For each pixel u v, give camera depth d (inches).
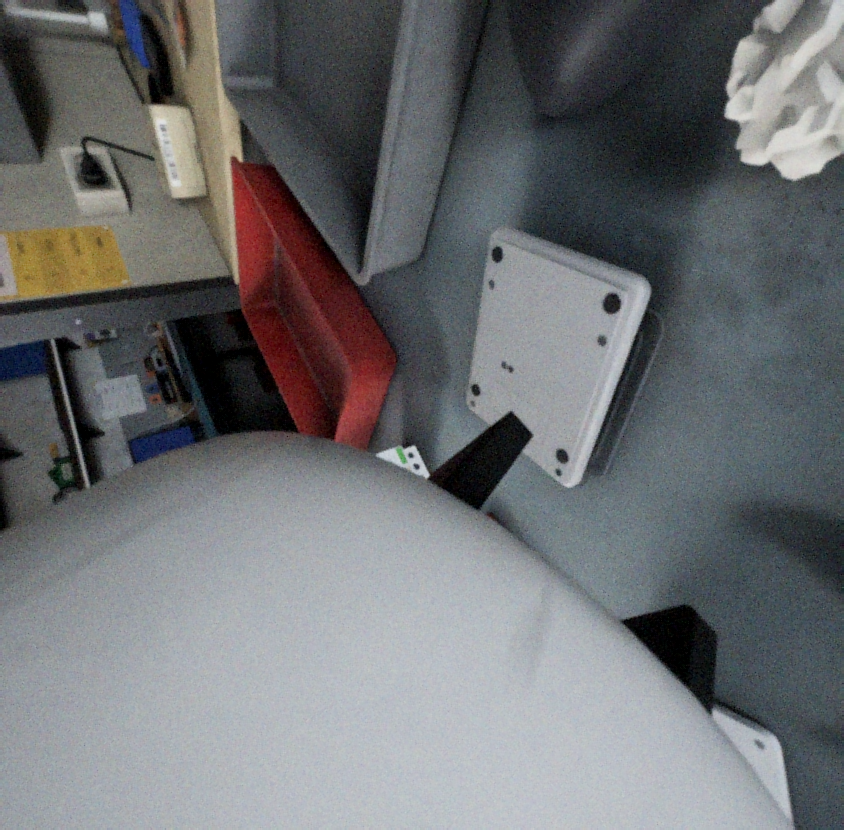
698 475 9.20
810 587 8.05
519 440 2.09
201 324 127.42
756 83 5.85
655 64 7.71
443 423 17.03
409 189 12.47
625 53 7.13
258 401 118.24
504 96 10.48
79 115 39.44
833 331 6.77
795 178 6.21
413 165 11.95
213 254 34.19
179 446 98.32
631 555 11.27
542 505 13.58
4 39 42.97
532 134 10.15
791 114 5.60
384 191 11.76
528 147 10.33
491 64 10.52
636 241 8.87
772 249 7.10
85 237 31.72
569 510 12.67
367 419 21.15
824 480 7.41
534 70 8.00
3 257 28.96
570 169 9.61
